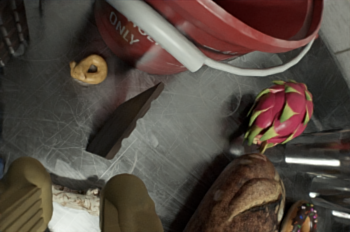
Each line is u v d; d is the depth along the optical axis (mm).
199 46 183
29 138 228
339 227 529
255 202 269
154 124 301
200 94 340
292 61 194
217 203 276
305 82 444
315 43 362
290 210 400
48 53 244
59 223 233
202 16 131
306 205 395
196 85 338
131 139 285
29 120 230
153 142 298
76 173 249
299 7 219
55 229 230
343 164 311
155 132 301
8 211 66
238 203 265
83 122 259
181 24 158
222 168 347
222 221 259
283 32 214
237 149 364
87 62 254
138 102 192
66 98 251
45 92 240
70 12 259
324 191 425
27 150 226
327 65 380
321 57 376
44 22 243
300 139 401
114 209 81
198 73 341
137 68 290
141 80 298
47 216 90
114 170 271
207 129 340
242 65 387
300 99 316
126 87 287
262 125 330
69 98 253
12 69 223
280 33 217
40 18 241
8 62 221
